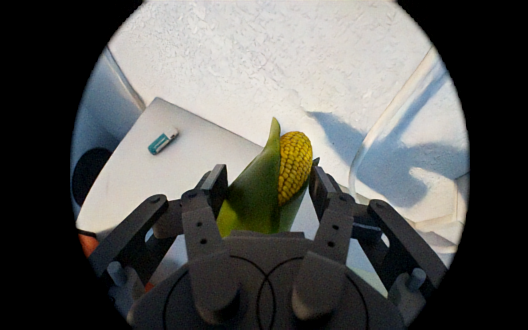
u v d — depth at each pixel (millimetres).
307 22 109
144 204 82
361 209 92
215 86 207
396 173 194
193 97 248
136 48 202
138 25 165
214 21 135
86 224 209
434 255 57
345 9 93
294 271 56
